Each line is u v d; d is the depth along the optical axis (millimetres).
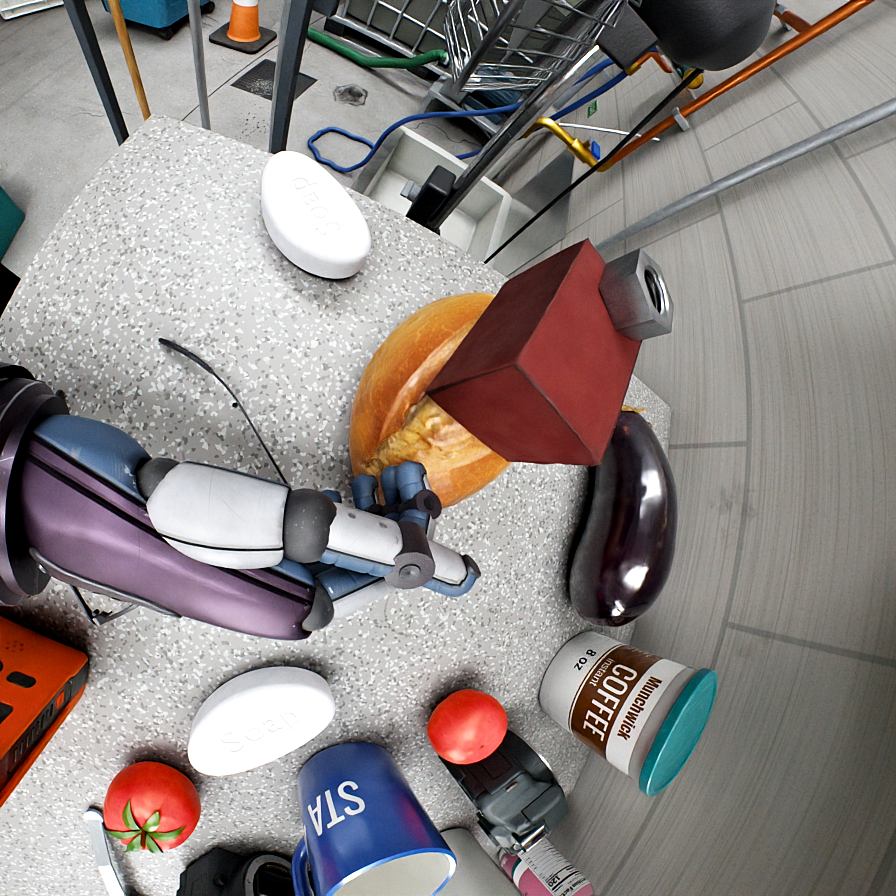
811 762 126
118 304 128
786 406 263
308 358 183
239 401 163
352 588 84
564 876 178
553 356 93
